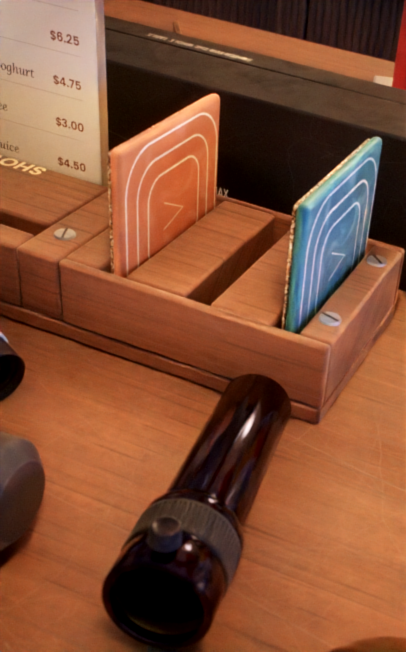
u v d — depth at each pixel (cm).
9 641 31.2
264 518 37.4
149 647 31.1
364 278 45.3
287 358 41.0
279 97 51.2
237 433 36.1
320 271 41.8
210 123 46.7
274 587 34.5
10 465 31.8
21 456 32.4
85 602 32.9
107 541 35.4
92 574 34.0
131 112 54.0
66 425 40.5
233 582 34.5
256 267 44.9
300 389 41.7
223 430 36.1
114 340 44.5
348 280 45.0
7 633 31.5
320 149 50.7
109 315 43.7
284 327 41.4
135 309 42.9
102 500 37.1
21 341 45.1
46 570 33.9
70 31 46.2
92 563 34.4
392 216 51.2
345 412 43.7
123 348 44.5
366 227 46.9
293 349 40.6
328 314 41.9
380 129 49.1
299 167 51.8
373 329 47.1
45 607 32.5
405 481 40.2
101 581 33.8
